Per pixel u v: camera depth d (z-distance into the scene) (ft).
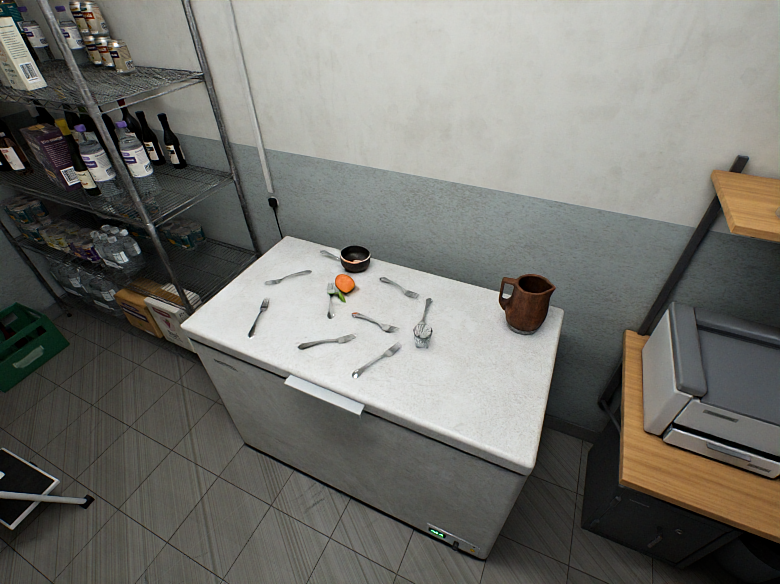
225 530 5.324
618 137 3.518
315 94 4.542
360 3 3.743
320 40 4.128
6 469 5.234
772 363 3.438
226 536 5.267
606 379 5.295
